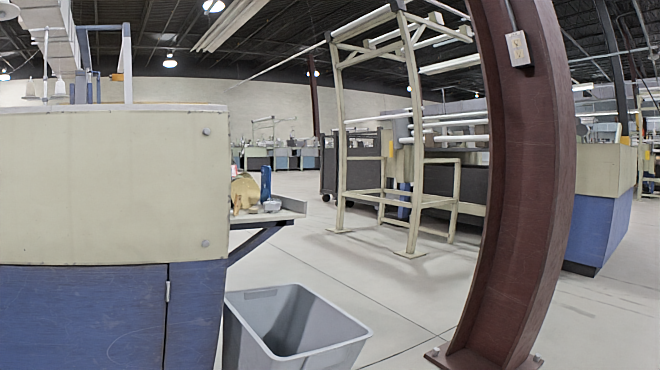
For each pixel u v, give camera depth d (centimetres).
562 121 32.3
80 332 62.9
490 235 57.5
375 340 86.9
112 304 62.7
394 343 80.9
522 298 42.9
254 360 57.2
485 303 57.1
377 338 87.7
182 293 63.2
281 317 81.7
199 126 61.6
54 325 62.6
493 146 56.1
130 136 61.4
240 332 66.4
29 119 60.8
